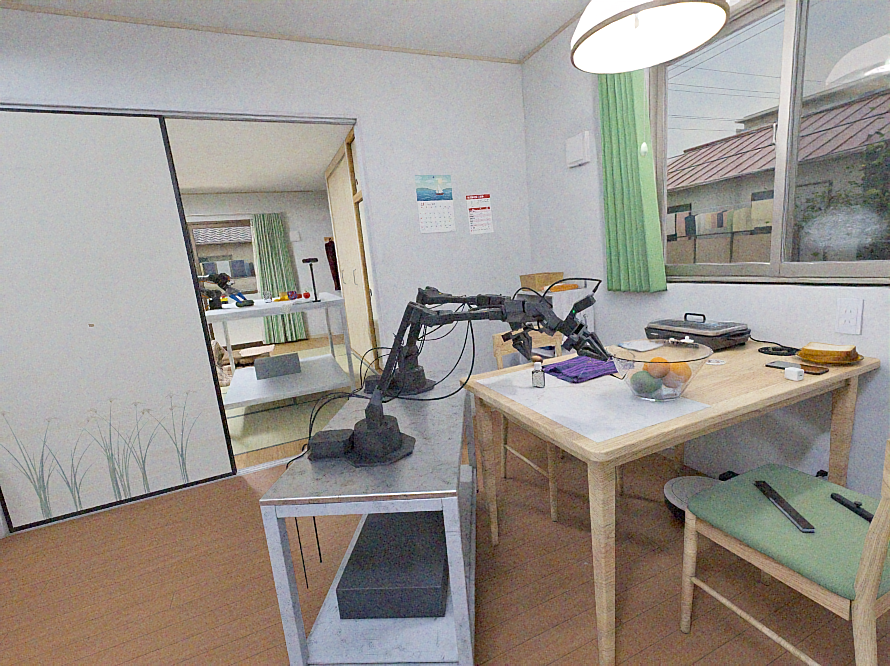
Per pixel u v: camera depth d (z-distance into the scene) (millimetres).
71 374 2154
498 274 3026
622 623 1317
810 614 1295
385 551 1365
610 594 1094
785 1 1543
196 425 2410
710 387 1286
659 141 2120
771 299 1687
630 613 1350
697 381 1347
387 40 2443
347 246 5087
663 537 1673
